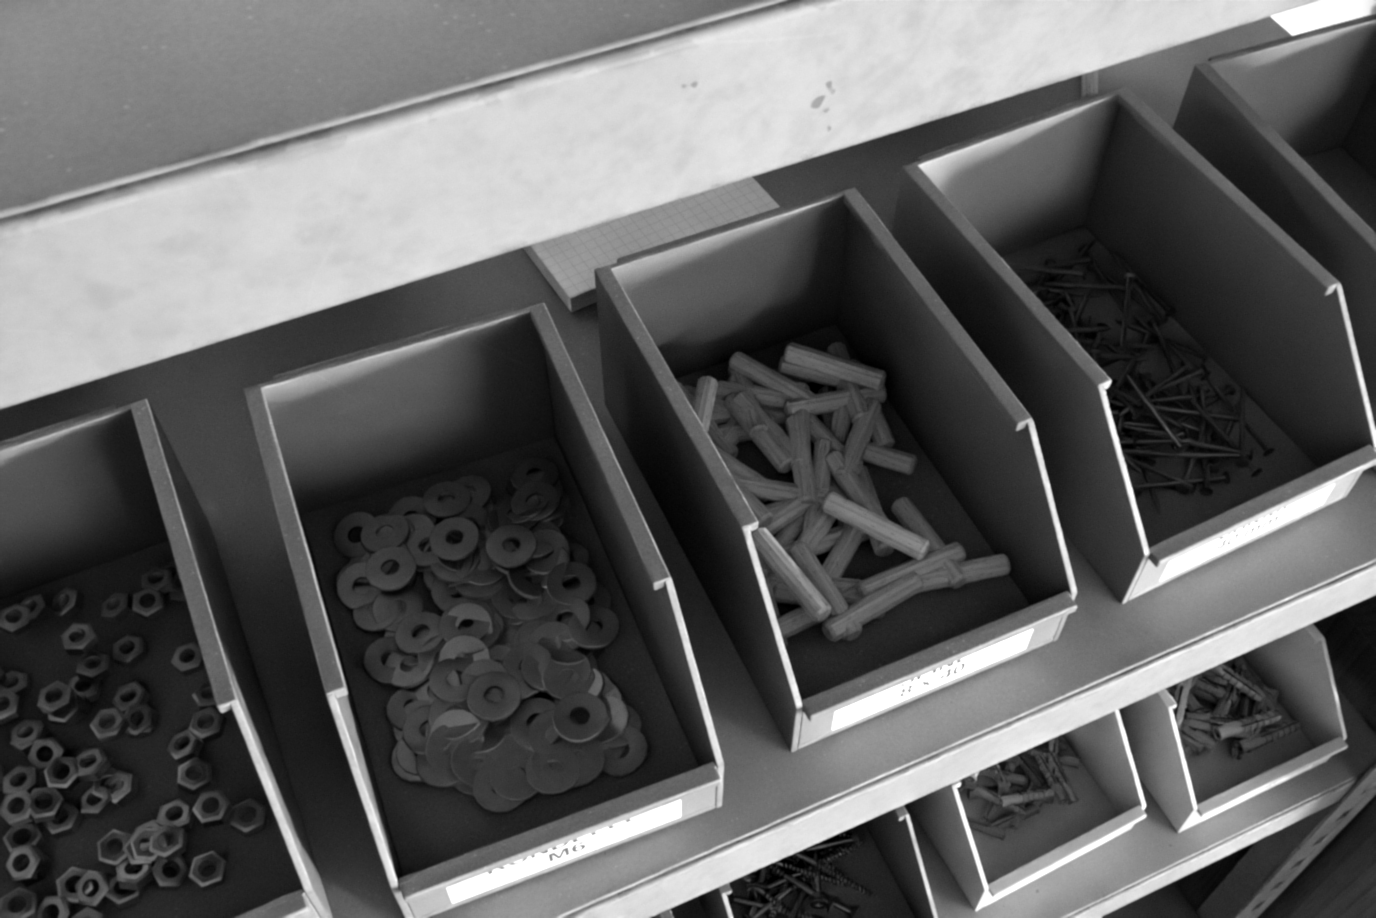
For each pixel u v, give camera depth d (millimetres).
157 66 187
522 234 205
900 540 480
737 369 540
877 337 539
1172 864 768
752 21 194
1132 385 535
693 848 443
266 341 573
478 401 506
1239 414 536
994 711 471
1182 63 681
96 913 421
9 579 489
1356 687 867
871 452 521
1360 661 855
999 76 223
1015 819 773
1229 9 235
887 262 508
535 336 491
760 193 612
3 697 460
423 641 476
